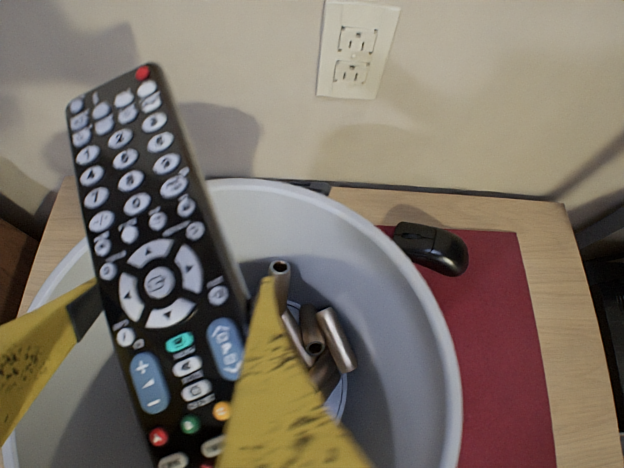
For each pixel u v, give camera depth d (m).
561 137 0.427
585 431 0.396
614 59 0.304
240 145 0.471
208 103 0.397
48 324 0.084
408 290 0.220
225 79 0.363
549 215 0.540
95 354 0.246
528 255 0.504
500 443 0.385
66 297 0.096
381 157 0.490
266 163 0.510
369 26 0.296
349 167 0.516
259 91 0.379
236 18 0.295
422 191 0.574
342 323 0.368
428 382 0.209
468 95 0.373
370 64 0.335
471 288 0.471
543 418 0.399
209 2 0.280
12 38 0.295
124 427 0.266
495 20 0.284
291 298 0.427
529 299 0.470
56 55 0.321
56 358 0.087
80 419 0.217
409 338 0.235
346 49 0.318
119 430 0.257
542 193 0.564
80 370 0.229
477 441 0.385
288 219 0.263
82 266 0.211
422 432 0.202
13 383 0.070
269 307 0.097
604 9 0.257
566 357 0.439
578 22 0.273
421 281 0.213
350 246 0.252
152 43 0.317
